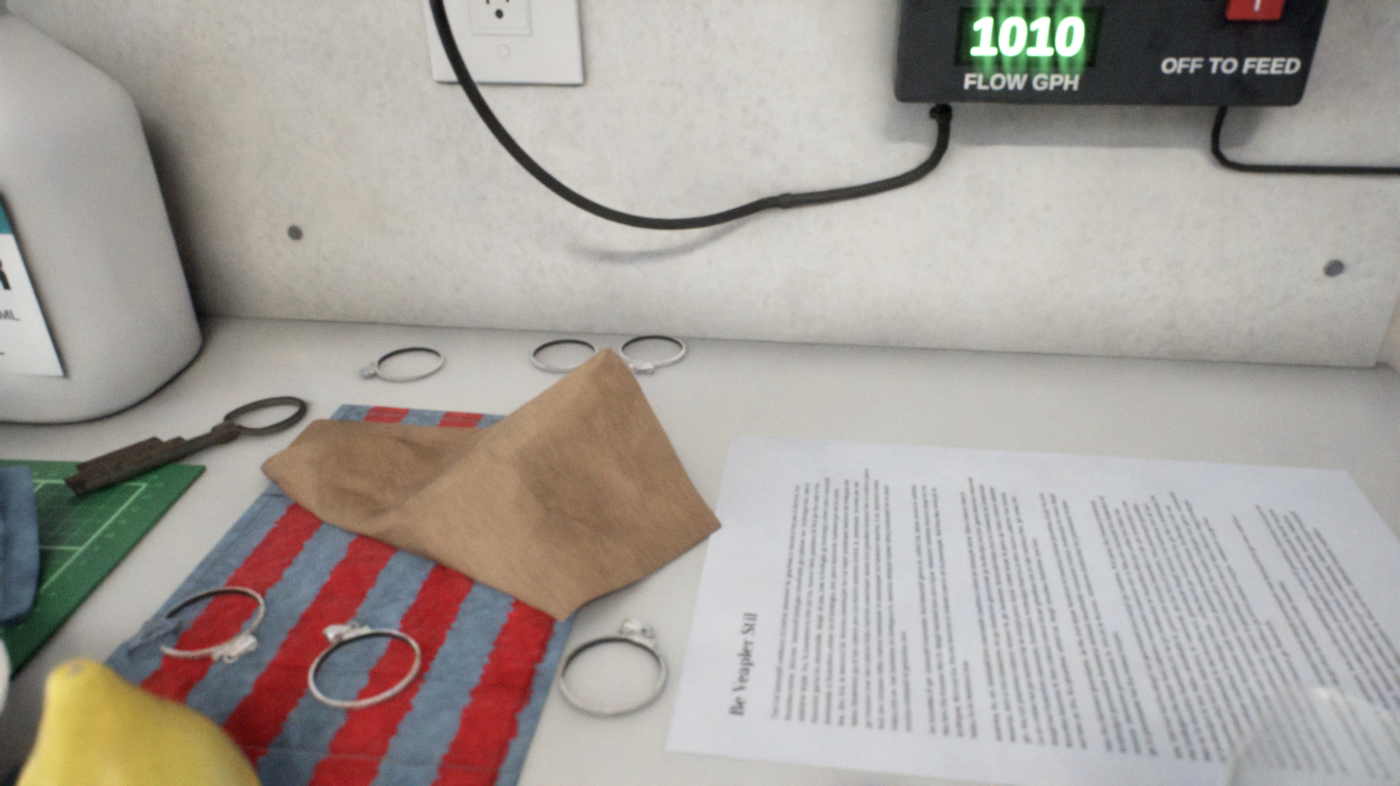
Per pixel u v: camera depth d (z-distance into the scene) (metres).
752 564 0.447
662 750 0.359
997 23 0.493
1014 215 0.579
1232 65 0.489
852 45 0.547
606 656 0.400
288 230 0.642
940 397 0.573
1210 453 0.520
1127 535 0.461
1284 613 0.416
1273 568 0.440
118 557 0.455
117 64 0.607
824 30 0.546
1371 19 0.511
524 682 0.386
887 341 0.626
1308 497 0.485
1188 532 0.463
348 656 0.399
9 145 0.491
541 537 0.425
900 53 0.507
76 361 0.542
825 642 0.404
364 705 0.374
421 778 0.348
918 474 0.506
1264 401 0.564
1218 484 0.495
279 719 0.372
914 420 0.552
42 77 0.512
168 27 0.593
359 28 0.578
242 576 0.443
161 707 0.276
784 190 0.590
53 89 0.514
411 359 0.623
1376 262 0.566
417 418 0.557
